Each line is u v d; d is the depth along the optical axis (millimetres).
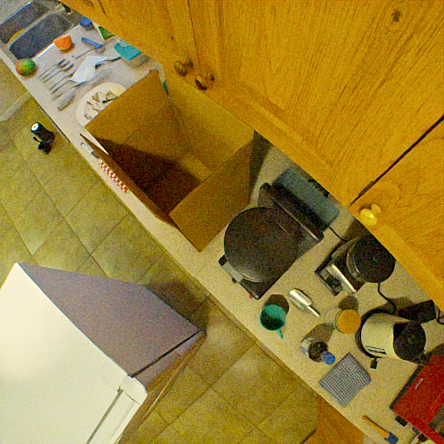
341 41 198
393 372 841
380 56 188
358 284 701
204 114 587
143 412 821
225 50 332
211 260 889
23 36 1091
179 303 1764
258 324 861
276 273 557
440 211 276
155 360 835
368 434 805
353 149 315
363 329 822
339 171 378
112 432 577
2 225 1820
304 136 385
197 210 599
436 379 708
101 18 478
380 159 290
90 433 574
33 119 1989
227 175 569
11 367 592
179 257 889
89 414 583
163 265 1800
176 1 287
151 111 630
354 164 337
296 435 1638
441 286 373
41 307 623
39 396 583
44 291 641
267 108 392
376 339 734
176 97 612
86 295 863
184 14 303
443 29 128
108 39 1047
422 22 136
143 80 538
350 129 299
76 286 861
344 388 821
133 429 898
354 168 344
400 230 373
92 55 1039
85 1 459
